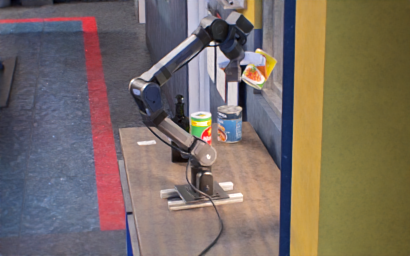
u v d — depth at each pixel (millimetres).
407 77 1555
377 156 1595
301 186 1730
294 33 1813
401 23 1522
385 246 1655
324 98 1545
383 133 1582
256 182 2886
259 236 2506
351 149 1583
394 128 1582
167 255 2400
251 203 2726
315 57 1577
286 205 1933
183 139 2637
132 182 2895
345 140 1576
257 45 3422
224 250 2425
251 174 2953
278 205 2710
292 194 1809
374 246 1652
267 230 2543
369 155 1592
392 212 1635
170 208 2676
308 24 1612
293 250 1827
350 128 1570
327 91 1542
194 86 5621
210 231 2540
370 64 1538
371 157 1594
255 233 2525
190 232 2535
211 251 2420
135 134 3346
